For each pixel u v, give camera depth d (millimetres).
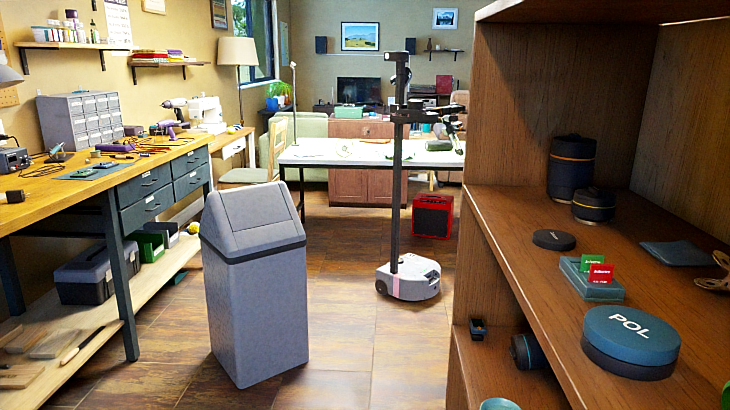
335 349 2281
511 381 841
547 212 760
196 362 2167
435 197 3701
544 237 624
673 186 767
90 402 1909
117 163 2050
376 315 2587
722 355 396
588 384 358
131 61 3109
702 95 702
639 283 522
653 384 359
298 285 2020
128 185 2036
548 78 856
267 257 1889
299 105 8161
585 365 380
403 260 2880
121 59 2995
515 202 810
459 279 986
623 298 478
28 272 2271
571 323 441
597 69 847
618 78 850
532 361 841
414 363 2186
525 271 547
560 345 406
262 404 1914
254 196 1940
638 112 867
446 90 7602
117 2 2928
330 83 8024
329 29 7760
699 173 703
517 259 580
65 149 2321
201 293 2793
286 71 7598
